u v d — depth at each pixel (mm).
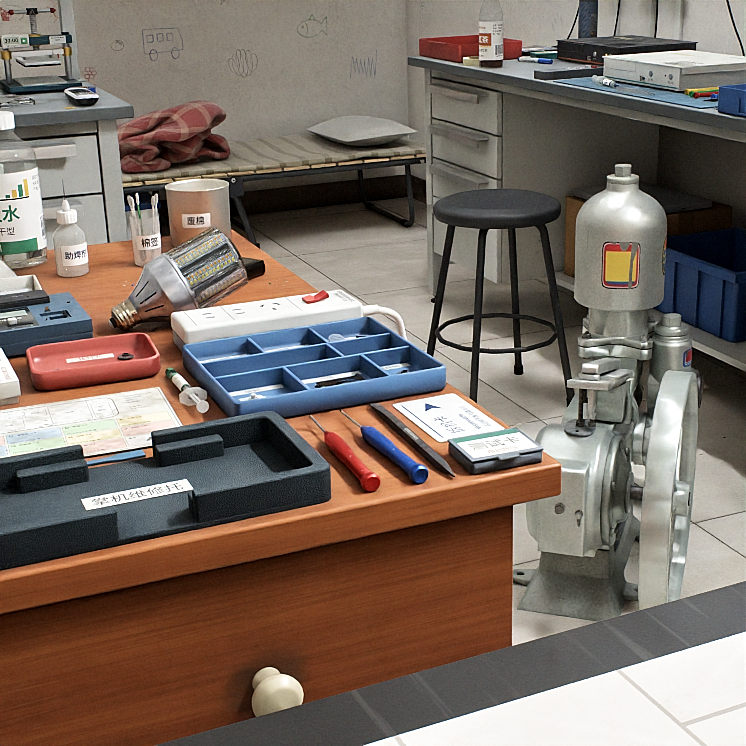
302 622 818
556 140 3388
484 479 828
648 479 1813
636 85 2815
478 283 2845
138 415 951
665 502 1801
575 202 3374
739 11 3251
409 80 5280
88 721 780
